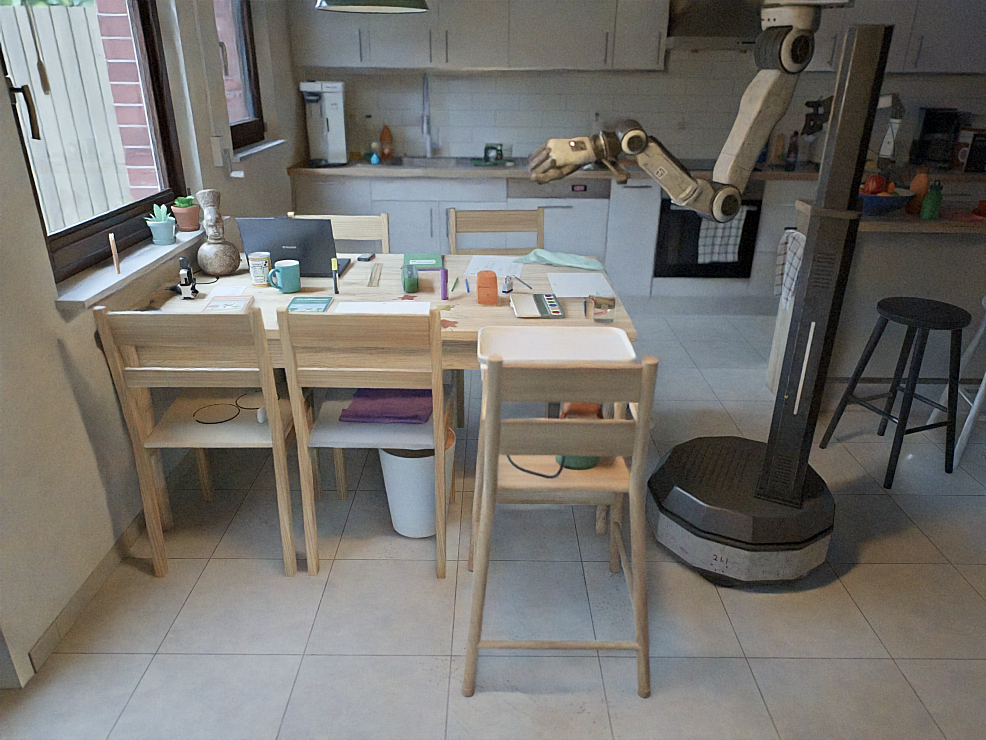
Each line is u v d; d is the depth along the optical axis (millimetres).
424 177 4108
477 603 1719
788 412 2027
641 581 1705
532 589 2152
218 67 3036
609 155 1754
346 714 1733
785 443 2064
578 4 3971
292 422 2209
